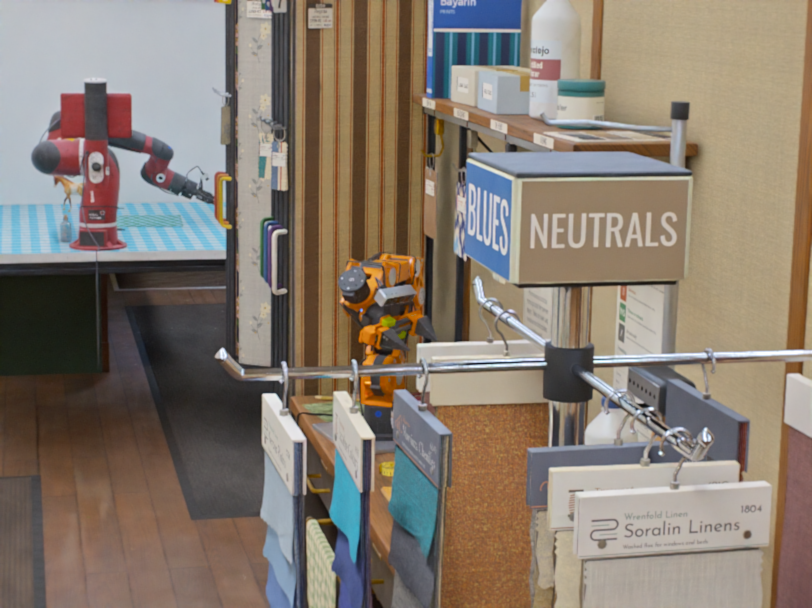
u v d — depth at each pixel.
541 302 3.651
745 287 2.614
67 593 4.876
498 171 1.613
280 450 1.621
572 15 3.095
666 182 1.588
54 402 7.032
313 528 3.500
